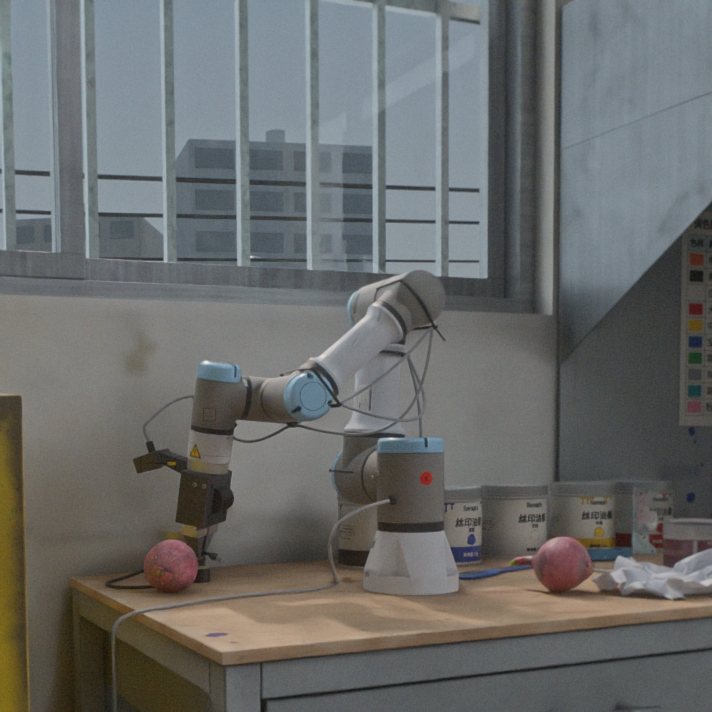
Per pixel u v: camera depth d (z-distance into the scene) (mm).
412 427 1824
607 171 1790
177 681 1271
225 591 1408
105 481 1626
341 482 1516
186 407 1668
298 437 1744
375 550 1392
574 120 1861
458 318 1846
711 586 1307
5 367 1559
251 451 1714
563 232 1898
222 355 1686
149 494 1653
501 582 1455
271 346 1716
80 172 1643
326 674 1064
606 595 1326
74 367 1598
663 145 1674
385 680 1090
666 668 1236
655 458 2013
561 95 1890
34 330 1572
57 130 1629
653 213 1699
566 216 1889
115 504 1634
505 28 1960
